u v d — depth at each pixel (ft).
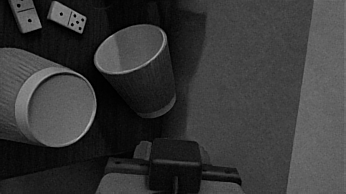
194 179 0.606
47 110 0.895
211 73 1.752
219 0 1.704
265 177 1.575
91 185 2.491
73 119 0.968
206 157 0.839
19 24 1.121
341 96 1.347
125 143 1.664
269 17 1.532
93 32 1.401
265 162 1.572
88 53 1.397
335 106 1.363
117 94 1.568
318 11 1.393
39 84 0.858
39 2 1.190
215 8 1.721
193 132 1.845
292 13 1.463
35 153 1.269
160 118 1.863
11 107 0.873
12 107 0.865
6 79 0.911
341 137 1.353
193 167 0.599
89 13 1.370
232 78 1.671
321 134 1.403
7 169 1.189
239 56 1.641
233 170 0.736
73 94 0.955
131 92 1.353
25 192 3.200
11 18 1.119
